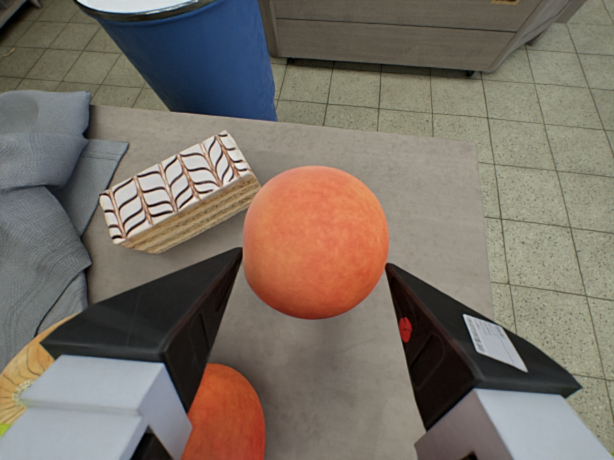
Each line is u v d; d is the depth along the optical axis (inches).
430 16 37.56
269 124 8.47
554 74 47.73
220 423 3.58
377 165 7.68
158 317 2.07
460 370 2.08
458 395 2.07
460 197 7.15
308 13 39.96
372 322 6.04
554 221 36.89
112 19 15.09
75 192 7.69
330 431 5.28
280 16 41.10
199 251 6.90
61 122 7.69
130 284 6.64
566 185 38.96
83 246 6.89
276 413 5.44
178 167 5.99
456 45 41.07
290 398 5.53
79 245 6.78
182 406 2.24
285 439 5.26
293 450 5.19
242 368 5.79
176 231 6.30
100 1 16.15
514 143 42.28
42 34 60.03
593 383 29.30
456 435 2.05
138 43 16.96
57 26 60.96
